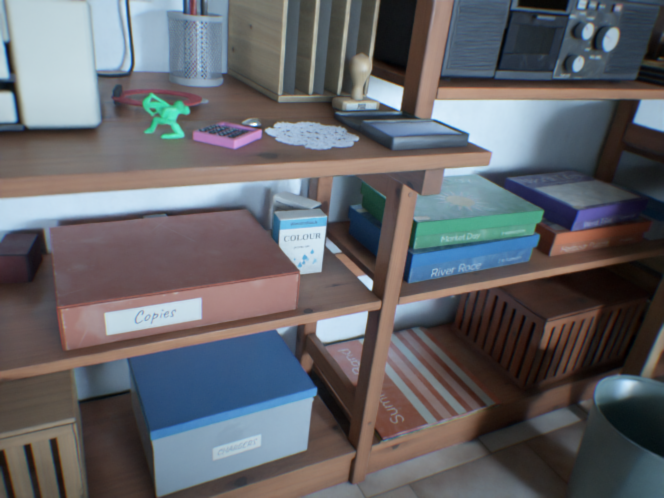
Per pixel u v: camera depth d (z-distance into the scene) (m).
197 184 0.502
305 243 0.945
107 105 0.666
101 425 1.074
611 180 1.491
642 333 1.210
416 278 0.982
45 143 0.515
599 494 1.015
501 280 1.034
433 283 0.989
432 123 0.684
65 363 0.715
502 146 1.336
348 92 0.826
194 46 0.835
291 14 0.749
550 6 0.841
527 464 1.221
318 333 1.350
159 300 0.754
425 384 1.259
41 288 0.854
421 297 0.958
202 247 0.877
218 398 0.946
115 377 1.151
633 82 1.046
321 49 0.785
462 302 1.434
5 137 0.520
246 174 0.519
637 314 1.368
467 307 1.419
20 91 0.515
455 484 1.153
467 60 0.815
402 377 1.274
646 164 1.622
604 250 1.195
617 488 0.979
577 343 1.297
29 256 0.854
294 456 1.051
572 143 1.440
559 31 0.870
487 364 1.369
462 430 1.233
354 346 1.364
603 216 1.154
